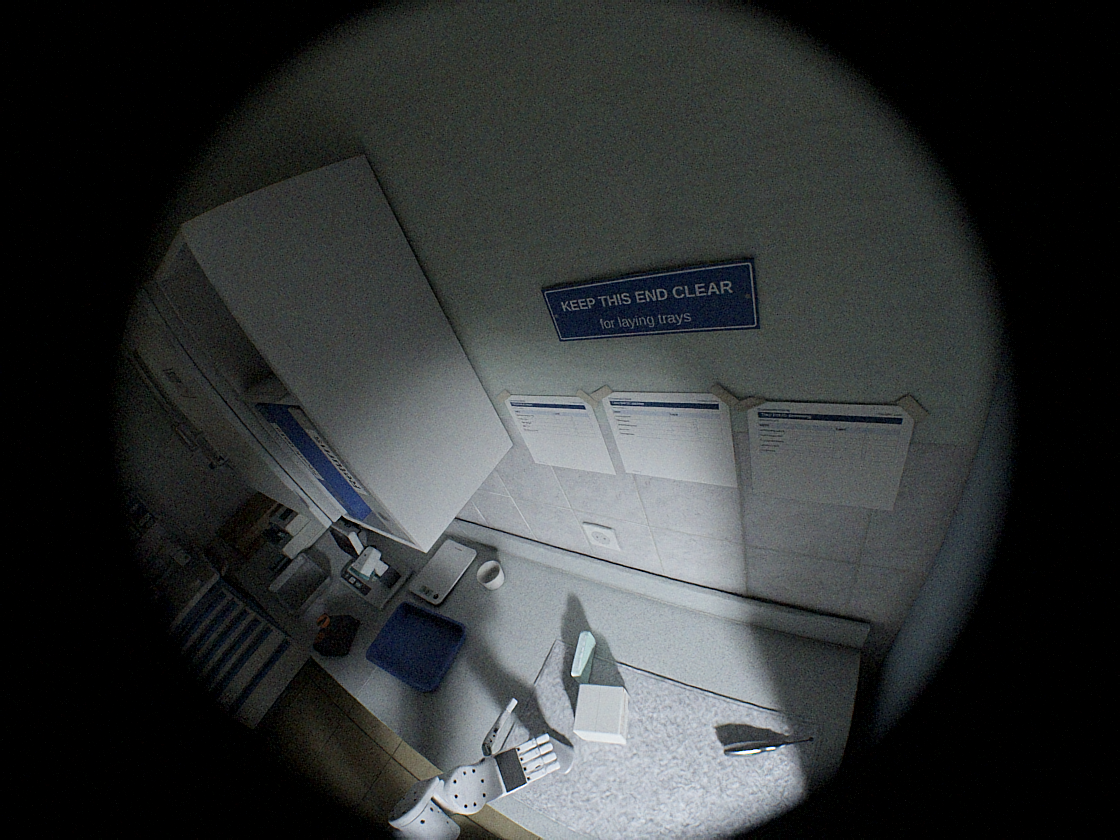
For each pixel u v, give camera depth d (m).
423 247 0.657
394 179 0.591
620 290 0.535
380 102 0.511
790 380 0.505
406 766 1.615
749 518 0.707
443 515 0.749
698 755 0.721
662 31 0.330
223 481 2.103
